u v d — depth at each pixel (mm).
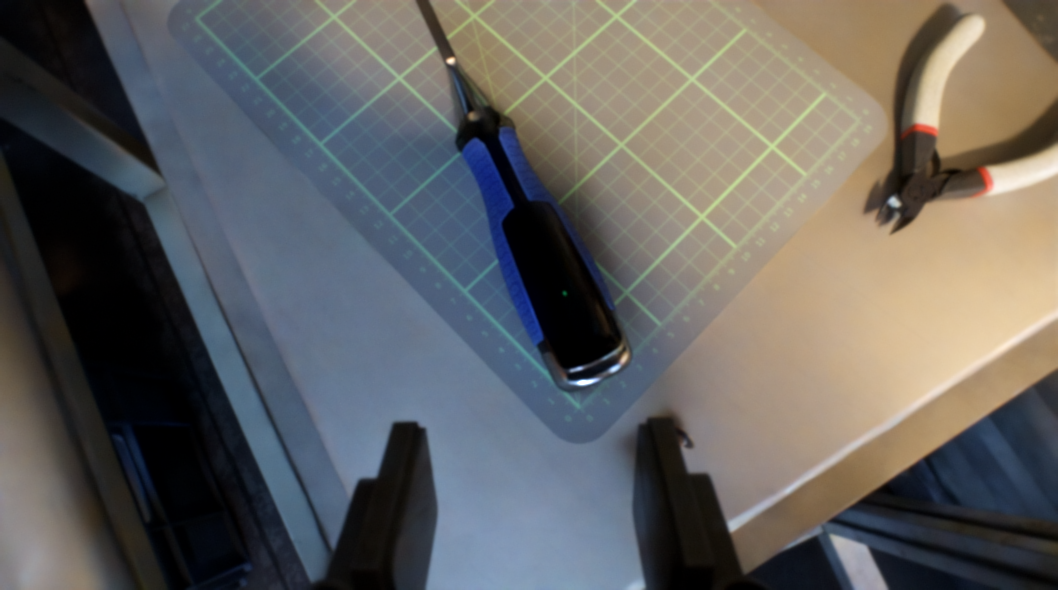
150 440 754
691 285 263
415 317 264
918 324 261
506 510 245
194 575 696
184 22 299
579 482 247
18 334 283
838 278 266
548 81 288
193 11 301
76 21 1030
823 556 810
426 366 259
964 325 260
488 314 261
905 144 275
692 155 278
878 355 258
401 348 261
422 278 266
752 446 249
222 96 292
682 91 286
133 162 595
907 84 289
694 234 269
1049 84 288
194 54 295
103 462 329
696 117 283
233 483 843
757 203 272
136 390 782
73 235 935
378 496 115
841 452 249
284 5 301
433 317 264
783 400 254
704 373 257
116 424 695
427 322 264
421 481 129
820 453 248
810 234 271
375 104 287
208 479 828
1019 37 295
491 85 288
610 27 295
